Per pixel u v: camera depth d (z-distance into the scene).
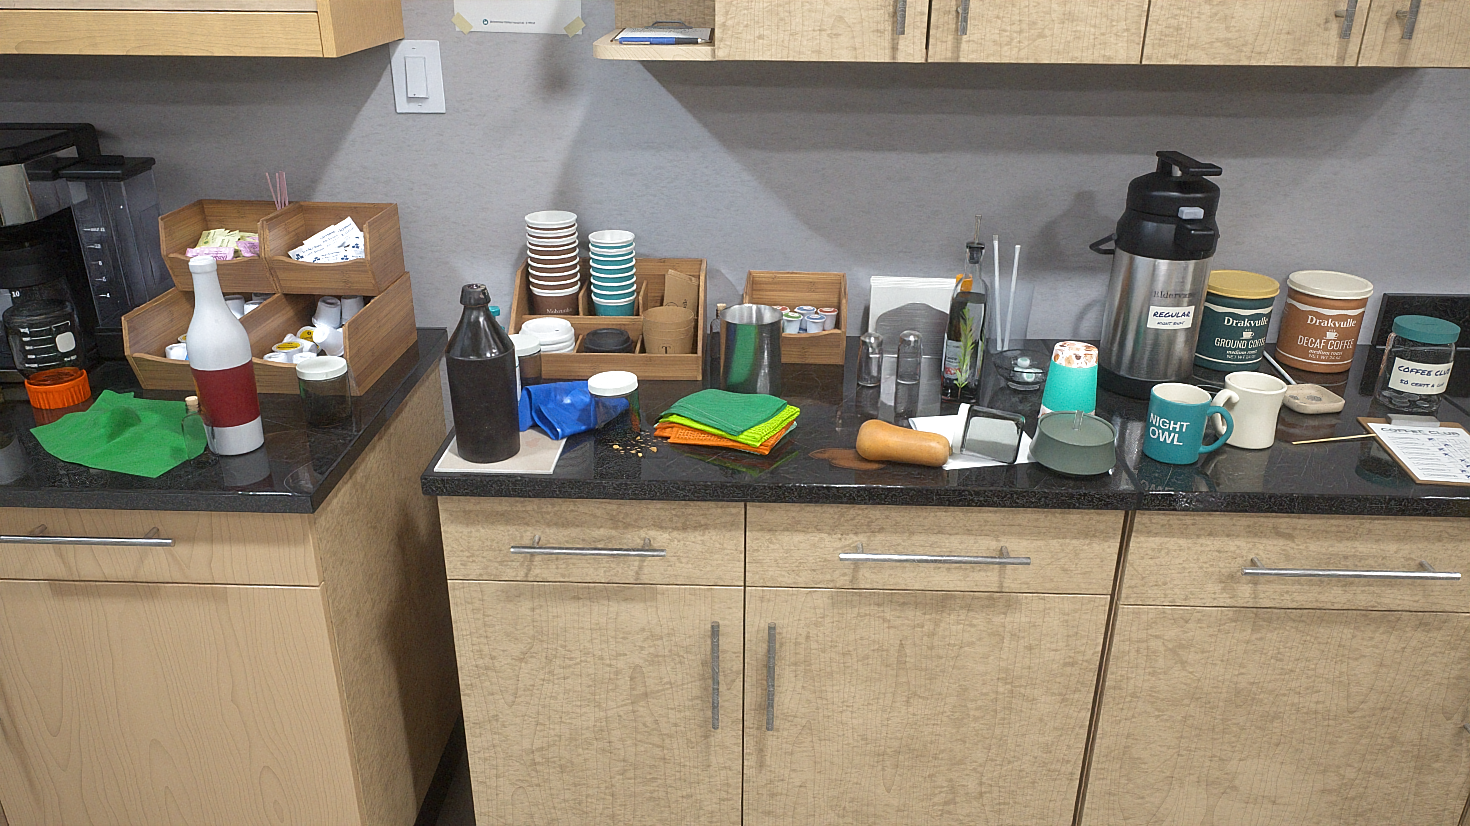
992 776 1.752
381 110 1.944
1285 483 1.534
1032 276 2.028
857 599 1.626
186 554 1.561
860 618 1.639
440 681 2.174
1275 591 1.593
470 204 2.007
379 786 1.836
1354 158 1.923
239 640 1.619
